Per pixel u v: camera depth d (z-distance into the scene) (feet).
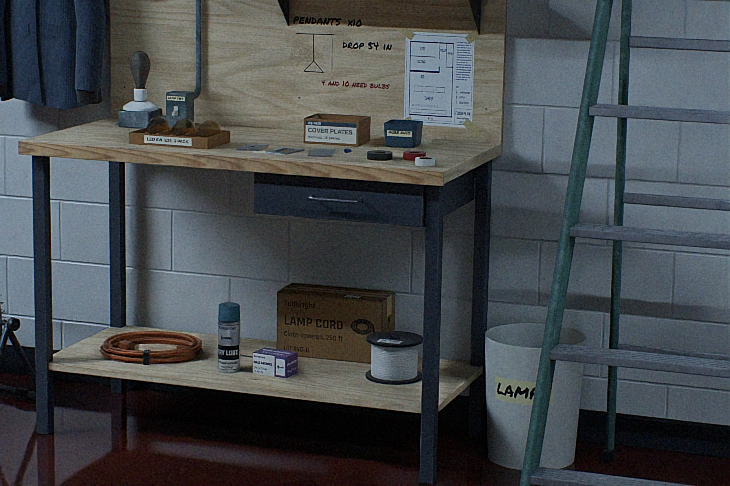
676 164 17.800
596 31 15.073
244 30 18.957
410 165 16.792
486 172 18.170
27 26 19.325
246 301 19.578
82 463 17.629
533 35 18.036
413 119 18.526
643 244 18.049
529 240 18.425
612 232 14.741
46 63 19.378
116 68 19.516
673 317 18.081
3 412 19.218
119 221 19.610
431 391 17.039
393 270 18.963
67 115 19.883
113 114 19.625
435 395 17.055
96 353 18.775
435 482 17.264
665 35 17.612
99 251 20.053
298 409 19.513
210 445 18.246
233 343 18.089
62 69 19.322
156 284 19.895
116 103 19.590
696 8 17.470
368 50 18.554
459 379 18.057
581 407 18.560
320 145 17.905
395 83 18.523
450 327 18.869
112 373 18.156
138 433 18.590
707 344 18.018
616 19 17.739
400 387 17.741
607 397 17.716
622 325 18.266
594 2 17.779
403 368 17.872
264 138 18.301
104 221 19.966
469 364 18.612
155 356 18.405
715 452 18.173
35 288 18.233
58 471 17.384
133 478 17.224
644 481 14.517
